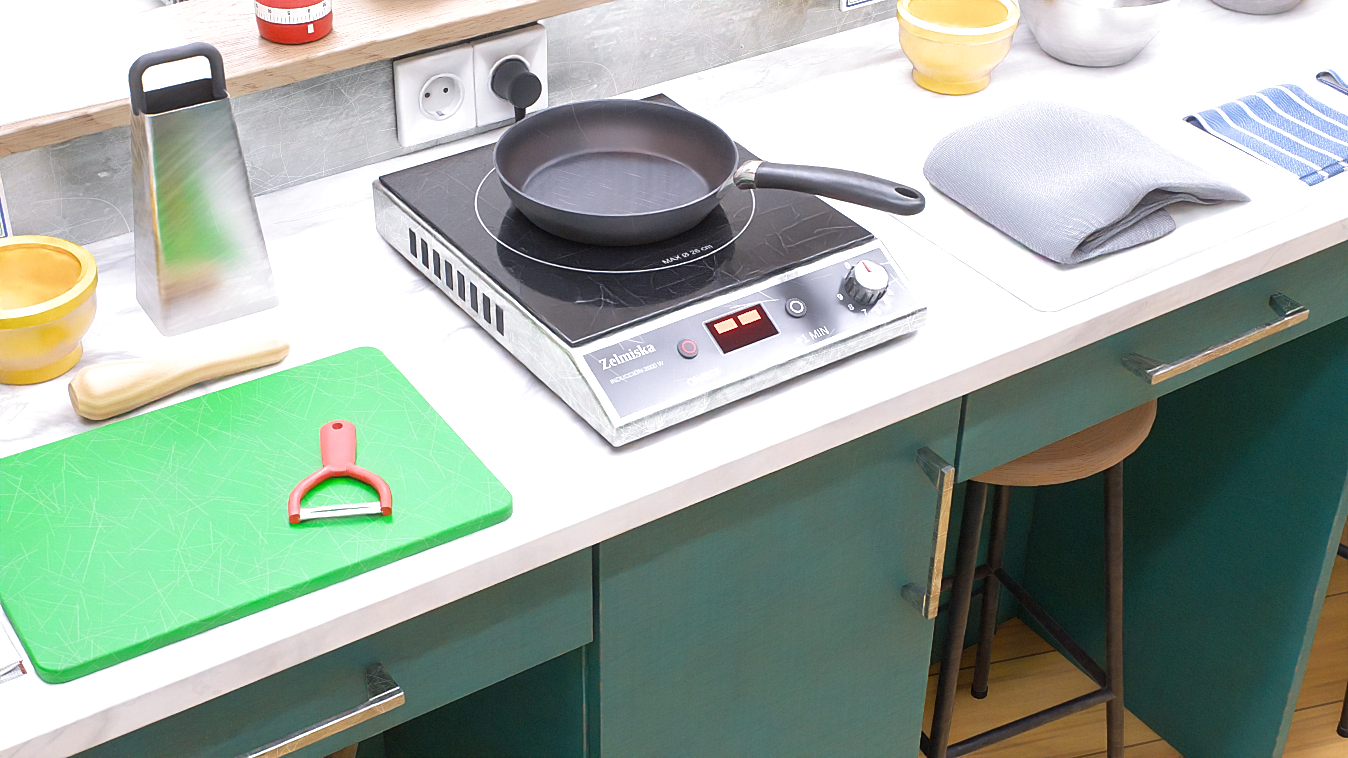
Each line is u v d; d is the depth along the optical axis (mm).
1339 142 1868
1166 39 2067
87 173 1654
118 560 1327
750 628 1625
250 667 1283
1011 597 2638
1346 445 2071
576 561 1464
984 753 2458
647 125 1693
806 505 1587
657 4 1910
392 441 1443
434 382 1527
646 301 1505
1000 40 1908
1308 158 1839
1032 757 2453
